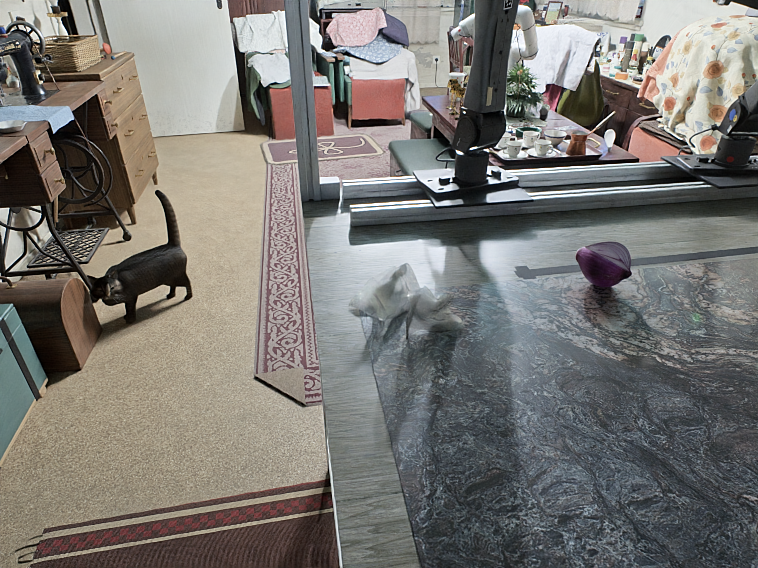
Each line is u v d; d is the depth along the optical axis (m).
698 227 0.947
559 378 0.602
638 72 3.829
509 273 0.805
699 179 1.155
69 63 2.447
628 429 0.536
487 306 0.727
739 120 1.022
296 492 1.438
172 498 1.426
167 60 4.053
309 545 1.308
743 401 0.571
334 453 0.510
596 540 0.433
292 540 1.319
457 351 0.643
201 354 1.947
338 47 4.508
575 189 1.103
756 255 0.857
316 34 4.517
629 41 3.668
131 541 1.315
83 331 1.904
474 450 0.513
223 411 1.701
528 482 0.481
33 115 1.904
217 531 1.339
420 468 0.494
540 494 0.471
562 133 2.159
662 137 2.798
